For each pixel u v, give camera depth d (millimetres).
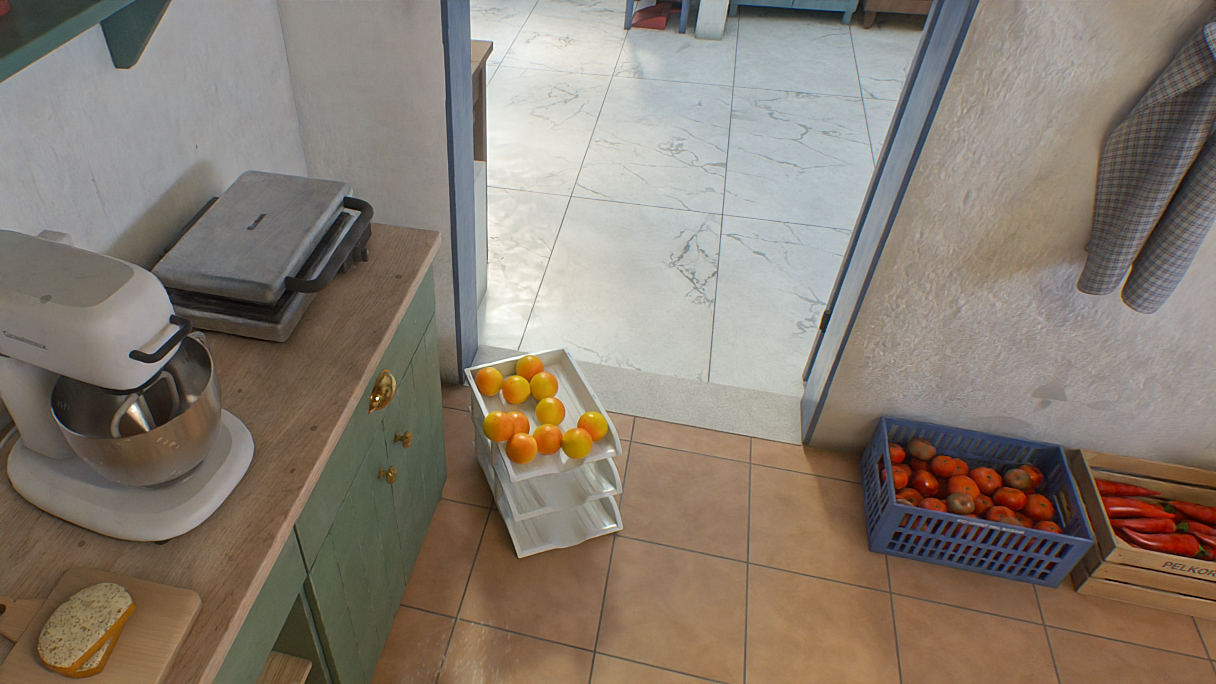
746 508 2136
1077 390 1935
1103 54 1469
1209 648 1819
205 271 1310
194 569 1044
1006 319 1864
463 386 2503
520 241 3076
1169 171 1471
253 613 1091
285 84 1935
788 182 3339
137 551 1067
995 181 1668
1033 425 2034
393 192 2098
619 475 2229
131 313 909
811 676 1796
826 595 1942
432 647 1870
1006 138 1608
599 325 2701
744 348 2598
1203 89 1426
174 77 1517
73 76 1269
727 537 2071
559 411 2010
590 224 3149
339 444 1305
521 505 2004
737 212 3184
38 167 1229
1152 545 1882
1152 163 1534
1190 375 1833
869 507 2089
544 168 3478
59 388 1039
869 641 1853
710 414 2383
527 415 2090
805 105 3850
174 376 1153
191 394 1160
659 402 2425
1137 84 1486
